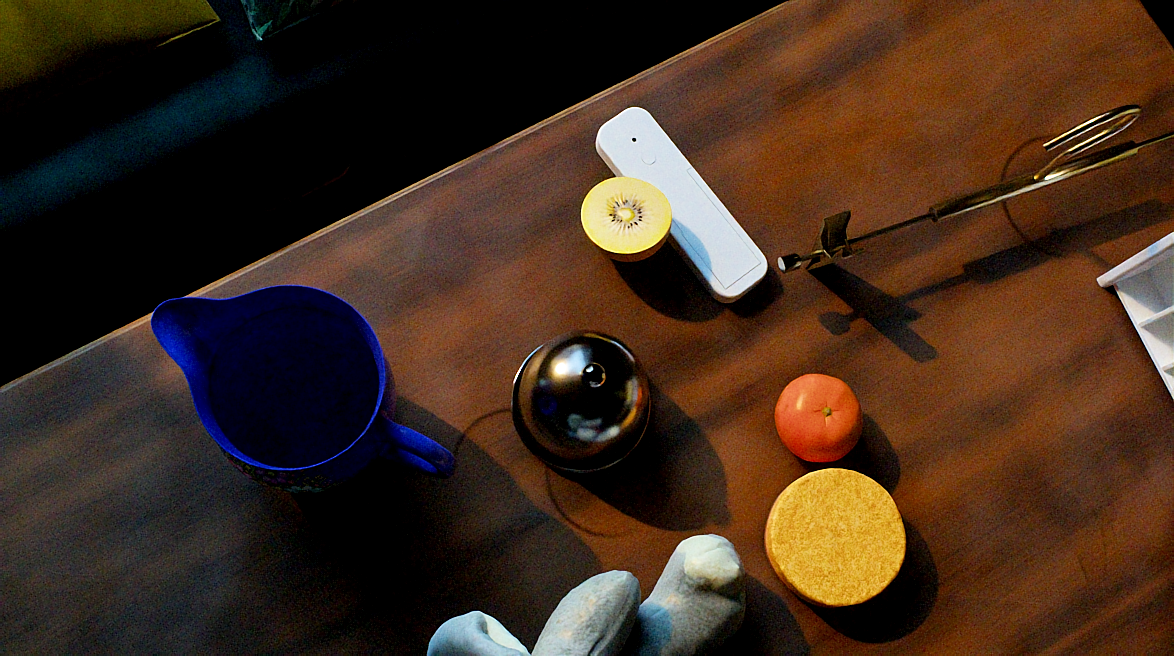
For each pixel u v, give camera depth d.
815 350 0.760
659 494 0.726
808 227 0.780
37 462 0.693
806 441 0.712
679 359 0.749
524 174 0.768
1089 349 0.779
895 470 0.746
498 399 0.730
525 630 0.698
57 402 0.702
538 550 0.710
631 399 0.676
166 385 0.711
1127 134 0.822
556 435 0.679
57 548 0.682
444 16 1.111
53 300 1.242
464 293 0.745
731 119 0.793
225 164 1.109
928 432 0.754
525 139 0.774
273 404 0.712
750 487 0.733
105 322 1.362
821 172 0.791
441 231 0.753
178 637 0.677
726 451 0.737
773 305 0.764
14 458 0.692
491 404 0.729
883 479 0.743
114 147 1.043
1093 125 0.672
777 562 0.701
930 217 0.752
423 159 1.427
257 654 0.679
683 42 1.538
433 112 1.323
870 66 0.814
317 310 0.661
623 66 1.499
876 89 0.810
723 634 0.676
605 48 1.417
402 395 0.725
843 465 0.743
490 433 0.725
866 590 0.699
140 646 0.674
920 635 0.722
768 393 0.749
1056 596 0.736
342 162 1.172
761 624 0.713
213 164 1.095
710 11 1.488
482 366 0.734
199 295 0.727
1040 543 0.744
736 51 0.806
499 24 1.147
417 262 0.746
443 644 0.557
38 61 0.986
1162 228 0.807
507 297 0.747
